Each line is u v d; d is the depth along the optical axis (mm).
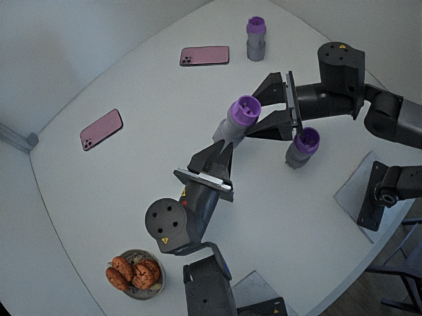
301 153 475
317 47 729
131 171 648
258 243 549
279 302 474
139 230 589
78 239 592
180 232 283
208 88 710
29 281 348
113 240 585
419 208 1206
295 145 478
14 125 621
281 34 762
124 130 695
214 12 836
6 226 395
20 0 353
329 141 614
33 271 387
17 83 533
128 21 699
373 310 1020
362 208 518
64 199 641
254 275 507
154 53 790
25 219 494
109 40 707
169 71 751
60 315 354
